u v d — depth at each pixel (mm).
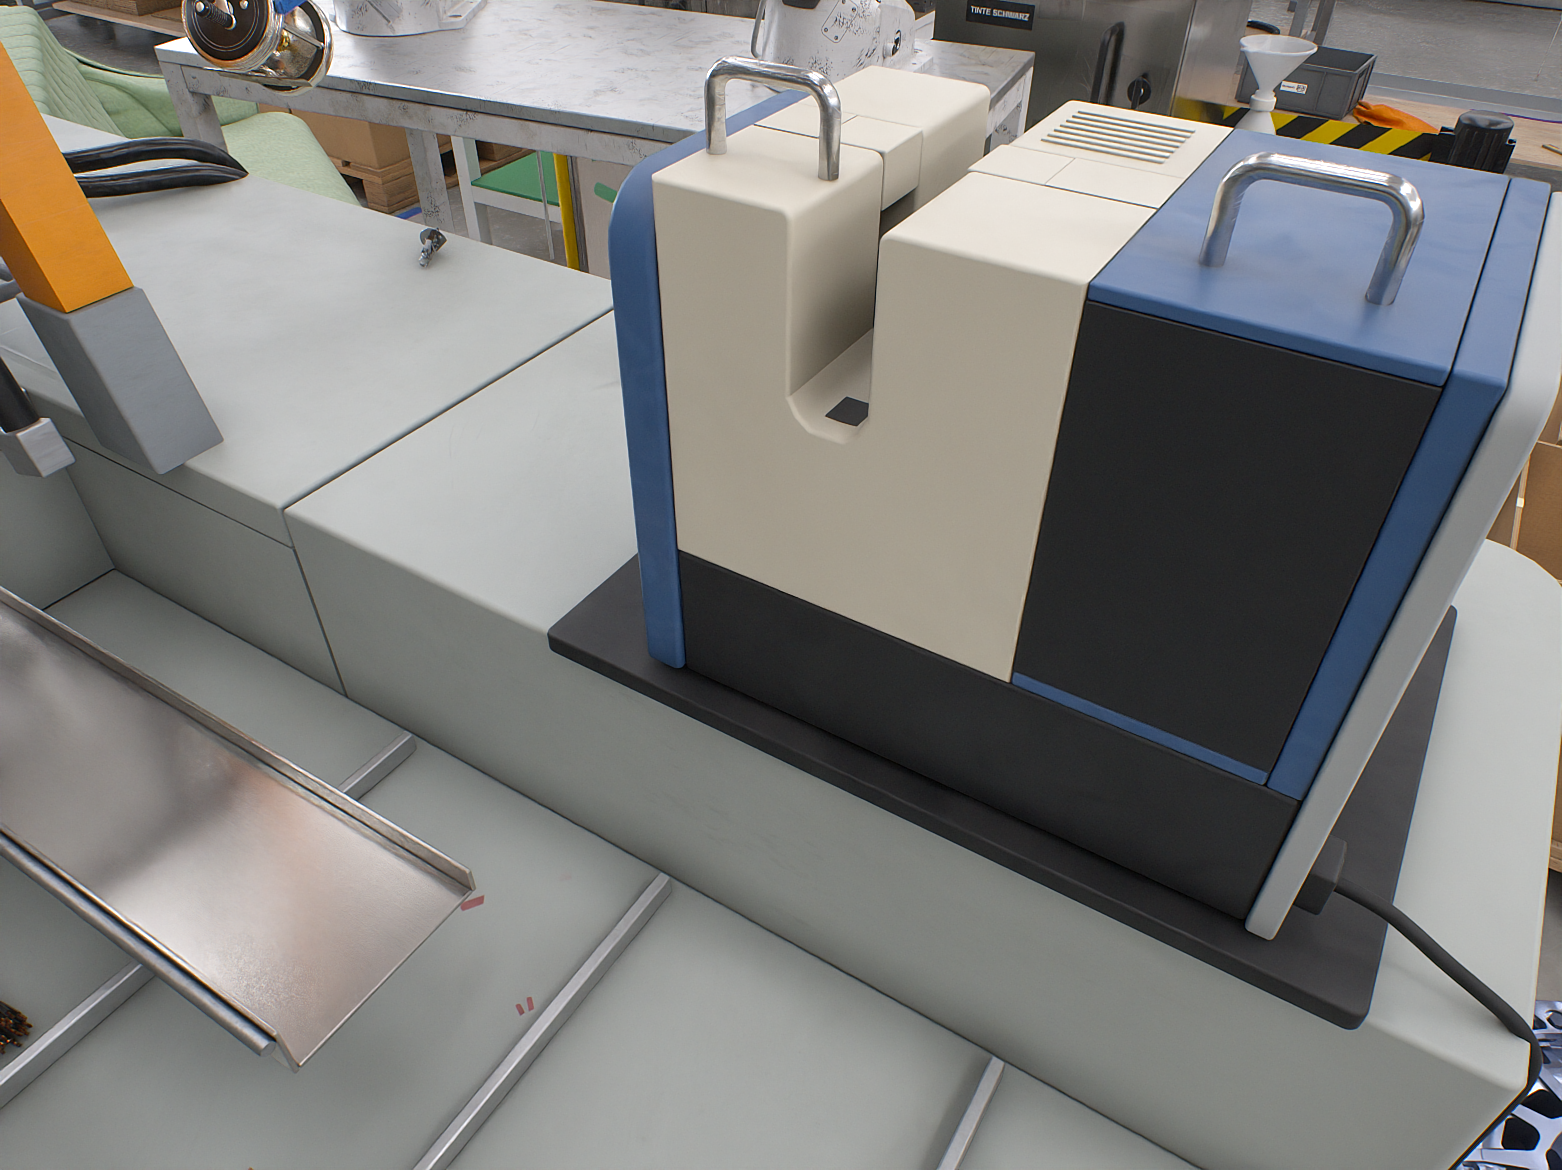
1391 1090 455
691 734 589
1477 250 357
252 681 819
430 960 644
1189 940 455
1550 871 1724
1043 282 345
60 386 813
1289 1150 513
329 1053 601
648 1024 615
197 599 861
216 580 820
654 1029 613
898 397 399
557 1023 607
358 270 971
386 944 543
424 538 676
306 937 545
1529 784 532
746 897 656
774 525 472
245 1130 569
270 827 597
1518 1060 427
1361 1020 431
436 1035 609
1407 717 549
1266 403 328
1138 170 412
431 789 742
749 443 452
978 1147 565
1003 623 433
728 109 1169
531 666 640
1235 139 439
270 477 725
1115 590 395
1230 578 368
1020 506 397
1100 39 1484
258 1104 580
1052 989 542
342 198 2732
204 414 745
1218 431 341
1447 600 330
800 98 490
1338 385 314
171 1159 558
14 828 595
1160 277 340
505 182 3312
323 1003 519
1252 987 465
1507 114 4474
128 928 516
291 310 910
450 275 964
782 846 603
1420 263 349
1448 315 321
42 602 878
